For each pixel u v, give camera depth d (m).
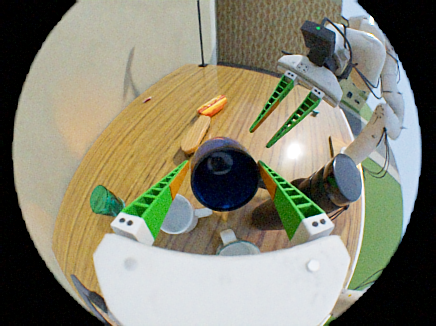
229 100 0.573
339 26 0.066
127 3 0.216
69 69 0.197
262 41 2.107
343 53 0.079
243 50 2.498
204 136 0.448
